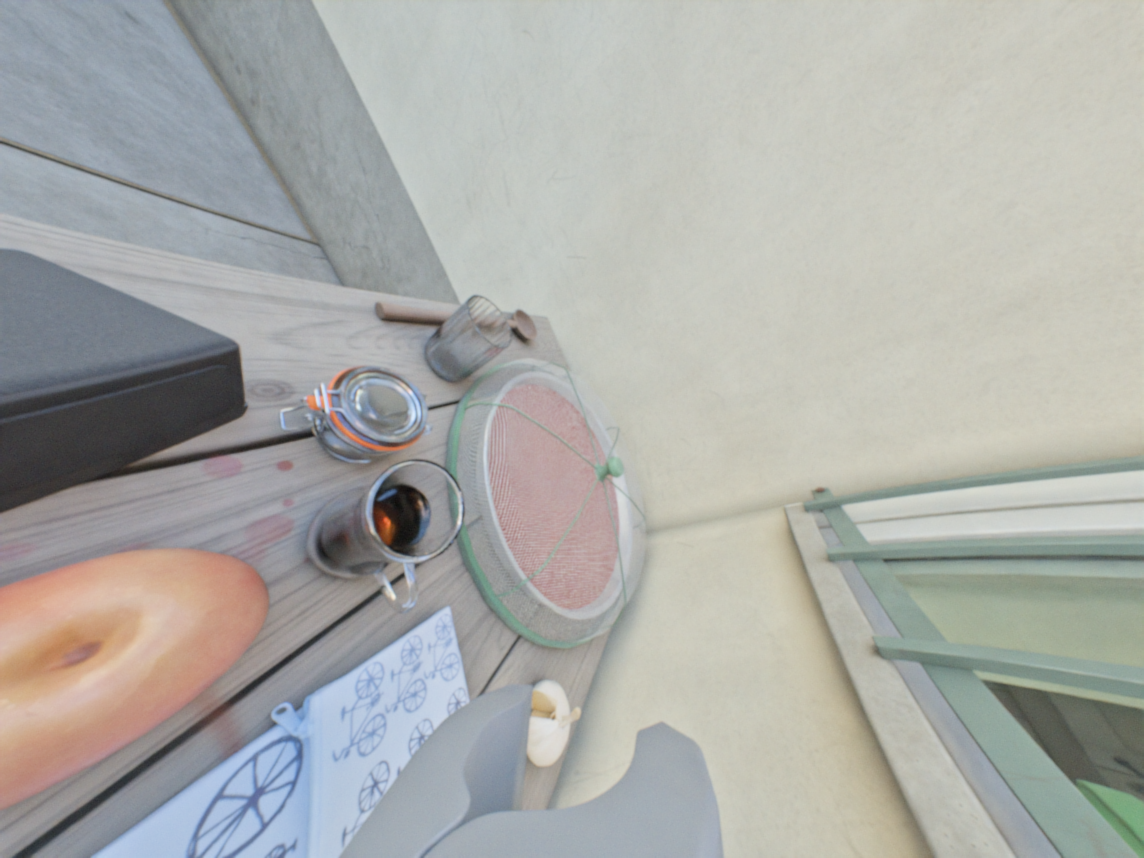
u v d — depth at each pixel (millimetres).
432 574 313
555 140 682
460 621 321
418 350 386
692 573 598
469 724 111
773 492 671
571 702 409
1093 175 450
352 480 284
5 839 168
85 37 892
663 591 589
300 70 931
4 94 771
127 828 182
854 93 497
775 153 540
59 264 219
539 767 348
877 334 542
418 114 810
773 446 647
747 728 343
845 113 504
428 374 386
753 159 553
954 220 488
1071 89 445
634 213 648
